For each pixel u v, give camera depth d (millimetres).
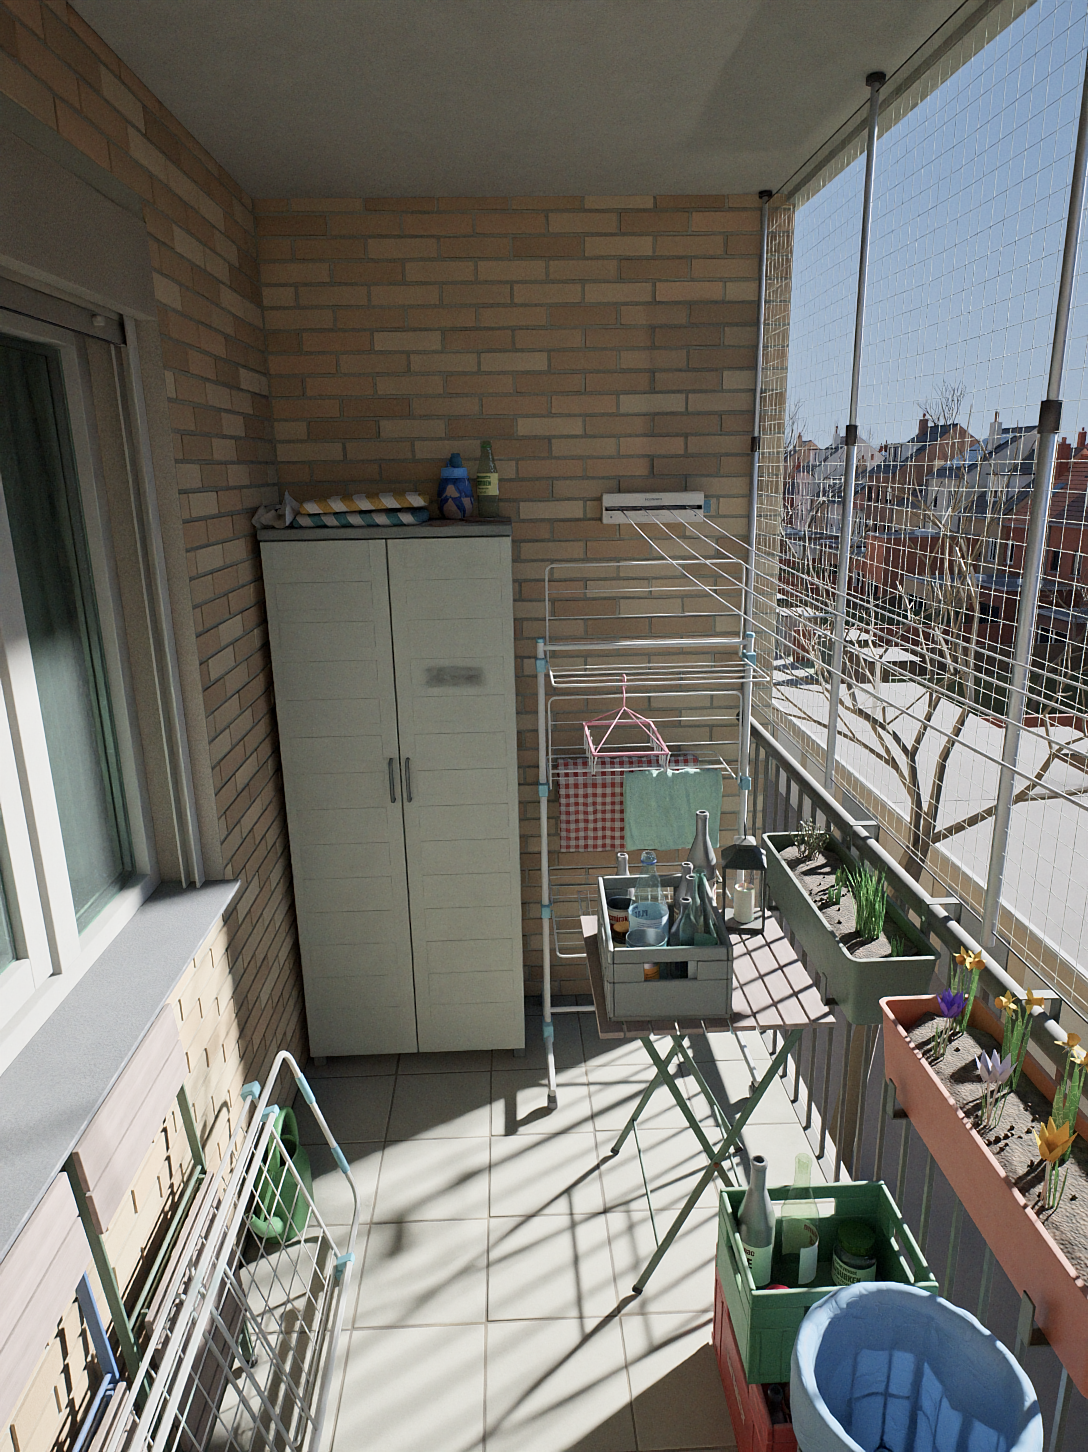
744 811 2821
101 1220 1420
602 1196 2430
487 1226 2341
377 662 2598
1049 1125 1085
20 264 1366
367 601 2550
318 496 2862
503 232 2688
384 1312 2106
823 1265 1876
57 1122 1390
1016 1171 1144
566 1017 3220
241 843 2374
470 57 1759
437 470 2856
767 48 1745
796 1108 2590
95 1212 1411
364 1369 1973
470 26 1635
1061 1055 1296
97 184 1633
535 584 2961
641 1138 2634
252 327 2609
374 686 2615
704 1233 2305
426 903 2799
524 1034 2935
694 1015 1951
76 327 1652
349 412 2801
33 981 1636
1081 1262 1014
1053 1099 1265
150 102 1883
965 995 1482
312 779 2679
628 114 2060
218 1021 2153
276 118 2043
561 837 3029
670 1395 1906
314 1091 2861
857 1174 2157
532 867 3222
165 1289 1571
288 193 2596
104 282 1636
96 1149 1432
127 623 2043
